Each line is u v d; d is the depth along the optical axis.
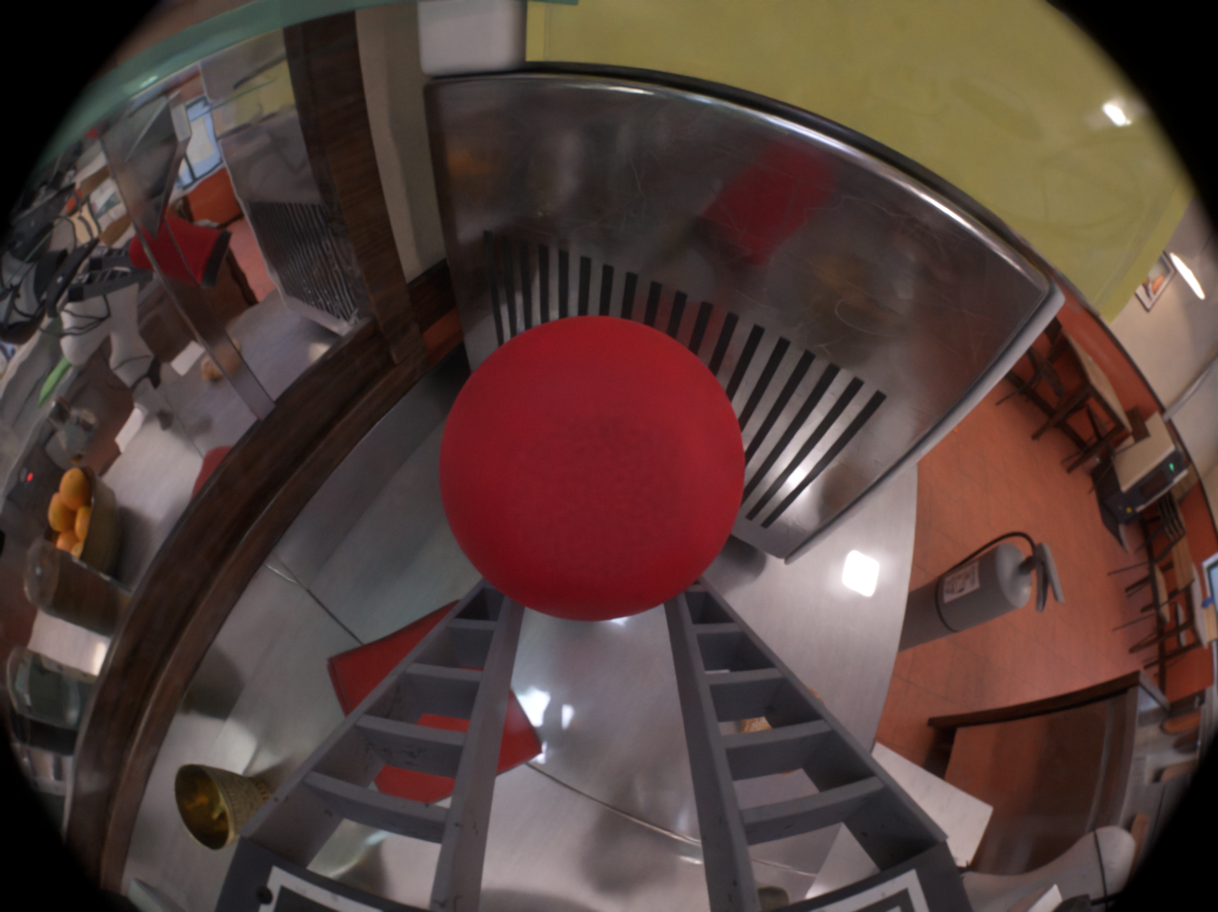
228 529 0.230
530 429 0.061
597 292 0.243
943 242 0.116
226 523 0.227
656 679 0.339
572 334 0.064
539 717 0.313
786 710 0.066
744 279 0.188
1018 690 1.095
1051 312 0.099
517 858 0.244
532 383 0.061
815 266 0.162
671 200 0.172
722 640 0.080
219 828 0.156
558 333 0.065
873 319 0.165
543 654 0.342
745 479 0.312
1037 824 0.363
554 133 0.164
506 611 0.083
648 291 0.225
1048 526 1.593
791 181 0.136
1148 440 1.267
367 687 0.295
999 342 0.128
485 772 0.054
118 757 0.106
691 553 0.070
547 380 0.061
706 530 0.069
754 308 0.199
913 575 1.378
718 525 0.071
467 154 0.193
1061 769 0.404
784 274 0.174
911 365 0.169
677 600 0.088
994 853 0.427
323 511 0.330
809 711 0.060
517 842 0.252
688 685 0.072
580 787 0.284
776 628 0.369
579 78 0.135
